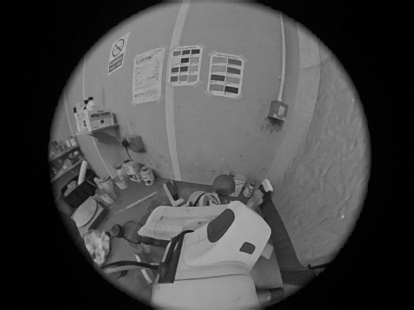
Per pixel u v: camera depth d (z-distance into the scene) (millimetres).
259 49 155
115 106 282
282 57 144
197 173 503
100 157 512
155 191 428
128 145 363
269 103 282
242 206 56
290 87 221
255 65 204
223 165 463
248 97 282
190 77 250
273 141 371
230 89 271
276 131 343
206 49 182
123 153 459
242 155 424
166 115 333
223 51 185
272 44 122
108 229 139
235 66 218
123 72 187
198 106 314
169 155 445
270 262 131
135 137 347
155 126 361
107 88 208
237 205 60
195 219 98
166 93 282
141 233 68
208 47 176
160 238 71
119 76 193
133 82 232
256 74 225
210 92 282
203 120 344
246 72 227
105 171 638
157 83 254
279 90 235
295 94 231
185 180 544
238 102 297
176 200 390
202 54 195
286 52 125
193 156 441
